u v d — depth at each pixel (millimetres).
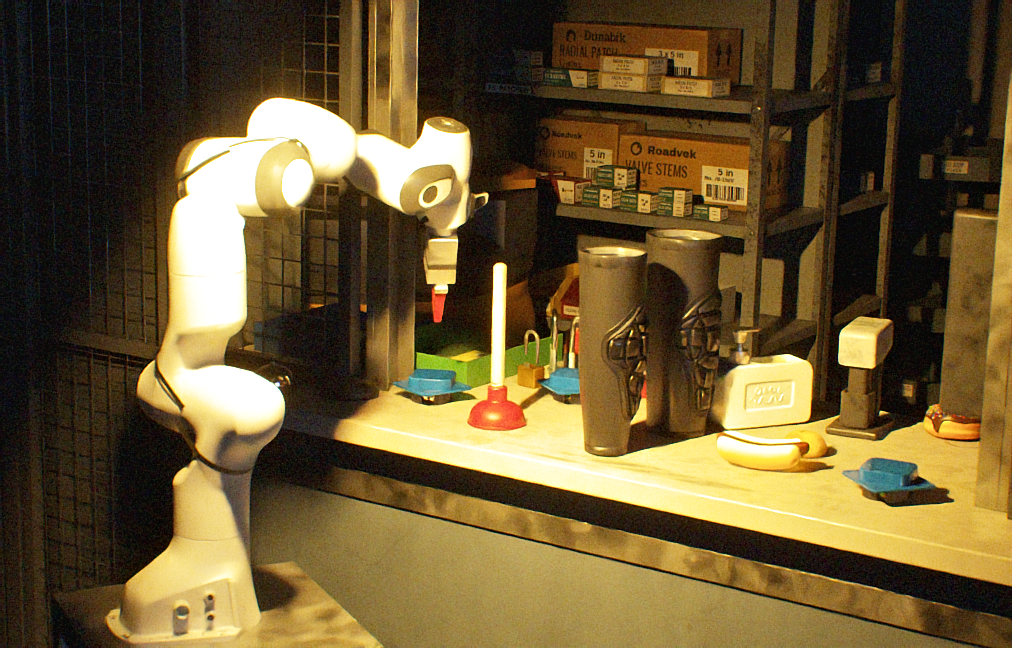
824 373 5133
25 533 3863
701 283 2971
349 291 3263
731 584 2807
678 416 3024
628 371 2875
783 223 4777
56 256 3742
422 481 3120
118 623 2628
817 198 5039
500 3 5508
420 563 3152
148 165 3555
